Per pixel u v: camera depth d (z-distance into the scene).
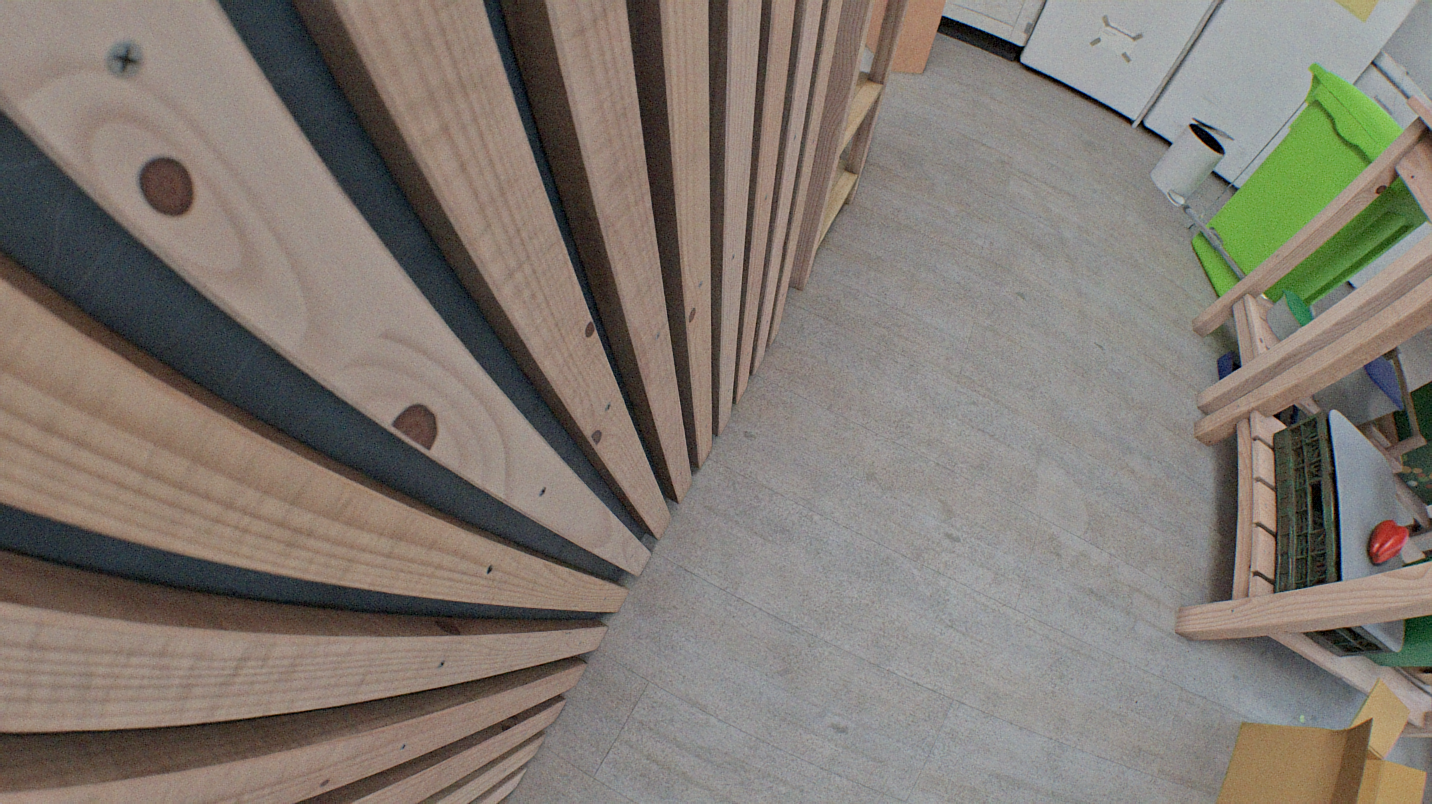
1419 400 0.478
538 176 0.164
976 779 0.593
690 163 0.269
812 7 0.303
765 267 0.598
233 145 0.066
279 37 0.074
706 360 0.518
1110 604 0.692
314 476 0.126
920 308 0.944
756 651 0.693
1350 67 0.574
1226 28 0.822
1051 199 1.114
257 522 0.109
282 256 0.089
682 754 0.630
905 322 0.930
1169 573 0.705
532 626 0.413
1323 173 0.566
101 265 0.060
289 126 0.075
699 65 0.219
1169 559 0.716
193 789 0.092
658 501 0.614
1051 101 1.364
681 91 0.219
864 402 0.858
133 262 0.067
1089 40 1.187
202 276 0.072
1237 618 0.524
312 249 0.097
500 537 0.310
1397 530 0.347
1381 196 0.434
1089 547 0.738
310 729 0.167
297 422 0.137
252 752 0.125
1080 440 0.823
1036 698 0.639
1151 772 0.556
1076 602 0.699
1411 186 0.292
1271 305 0.746
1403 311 0.316
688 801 0.599
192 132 0.056
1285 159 0.668
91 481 0.058
